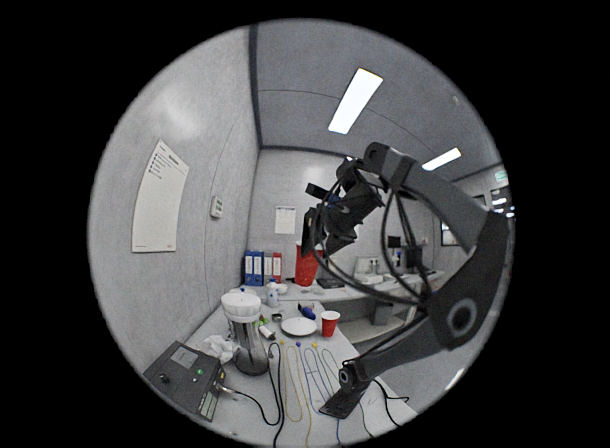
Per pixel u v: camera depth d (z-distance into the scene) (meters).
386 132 1.067
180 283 0.347
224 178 0.741
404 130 0.904
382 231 0.135
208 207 0.594
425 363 0.405
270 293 0.814
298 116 1.079
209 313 0.535
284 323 0.548
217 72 0.168
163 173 0.221
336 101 0.814
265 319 0.587
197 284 0.476
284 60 0.350
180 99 0.122
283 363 0.314
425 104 0.372
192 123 0.263
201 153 0.415
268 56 0.284
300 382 0.224
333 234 0.291
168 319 0.219
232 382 0.172
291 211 1.624
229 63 0.170
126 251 0.102
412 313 1.208
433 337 0.059
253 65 0.352
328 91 0.700
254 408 0.094
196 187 0.450
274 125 1.214
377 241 1.767
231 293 0.300
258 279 1.291
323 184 1.706
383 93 0.537
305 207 1.654
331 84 0.608
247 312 0.254
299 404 0.131
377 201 0.225
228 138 0.637
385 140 1.215
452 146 0.607
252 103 0.794
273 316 0.614
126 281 0.085
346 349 0.383
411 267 1.704
